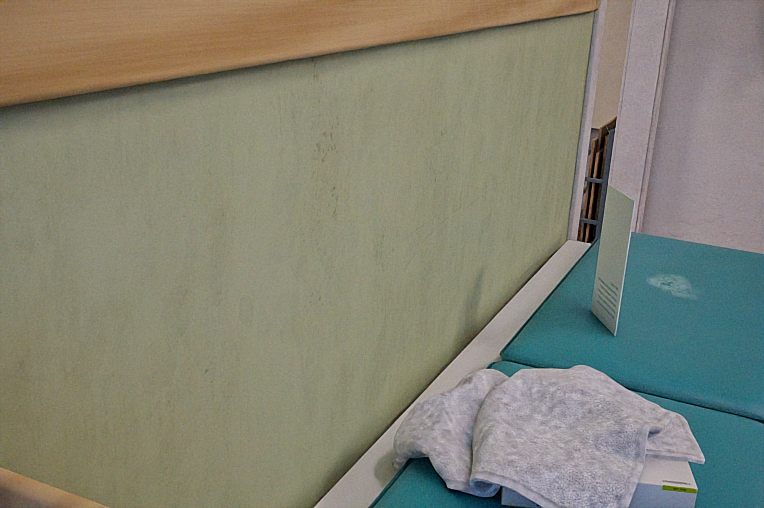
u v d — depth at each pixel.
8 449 0.568
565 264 1.806
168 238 0.680
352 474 1.044
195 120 0.684
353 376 1.054
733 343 1.337
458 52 1.177
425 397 1.235
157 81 0.616
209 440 0.787
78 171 0.580
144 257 0.658
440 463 0.939
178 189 0.680
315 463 1.001
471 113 1.269
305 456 0.973
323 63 0.851
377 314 1.087
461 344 1.430
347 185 0.946
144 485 0.710
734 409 1.164
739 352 1.307
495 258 1.520
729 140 2.920
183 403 0.739
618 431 0.924
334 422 1.028
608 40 4.830
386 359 1.141
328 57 0.857
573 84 1.812
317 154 0.873
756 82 2.839
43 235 0.562
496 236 1.501
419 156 1.118
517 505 0.908
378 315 1.090
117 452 0.671
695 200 3.018
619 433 0.922
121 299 0.643
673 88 2.950
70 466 0.625
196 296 0.728
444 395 1.026
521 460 0.899
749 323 1.416
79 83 0.545
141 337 0.672
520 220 1.625
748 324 1.412
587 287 1.534
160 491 0.732
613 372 1.233
